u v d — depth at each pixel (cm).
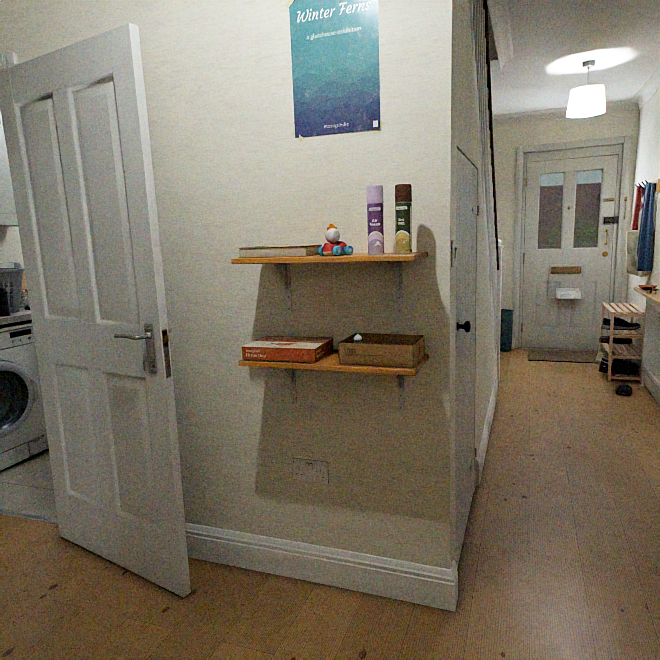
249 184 189.8
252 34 179.9
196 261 202.8
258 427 206.5
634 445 326.0
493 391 395.7
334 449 196.9
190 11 186.0
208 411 213.1
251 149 187.2
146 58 194.9
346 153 176.1
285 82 178.9
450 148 164.9
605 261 554.1
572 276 566.8
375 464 192.3
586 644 174.1
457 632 180.2
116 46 171.9
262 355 175.9
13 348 324.4
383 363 163.3
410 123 167.6
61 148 197.7
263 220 190.4
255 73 181.9
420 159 168.5
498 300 452.9
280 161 184.4
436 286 173.7
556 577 206.6
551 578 206.1
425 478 186.7
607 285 557.3
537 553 221.7
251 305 198.1
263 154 186.1
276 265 182.1
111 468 214.8
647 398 411.9
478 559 218.7
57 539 245.8
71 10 201.9
